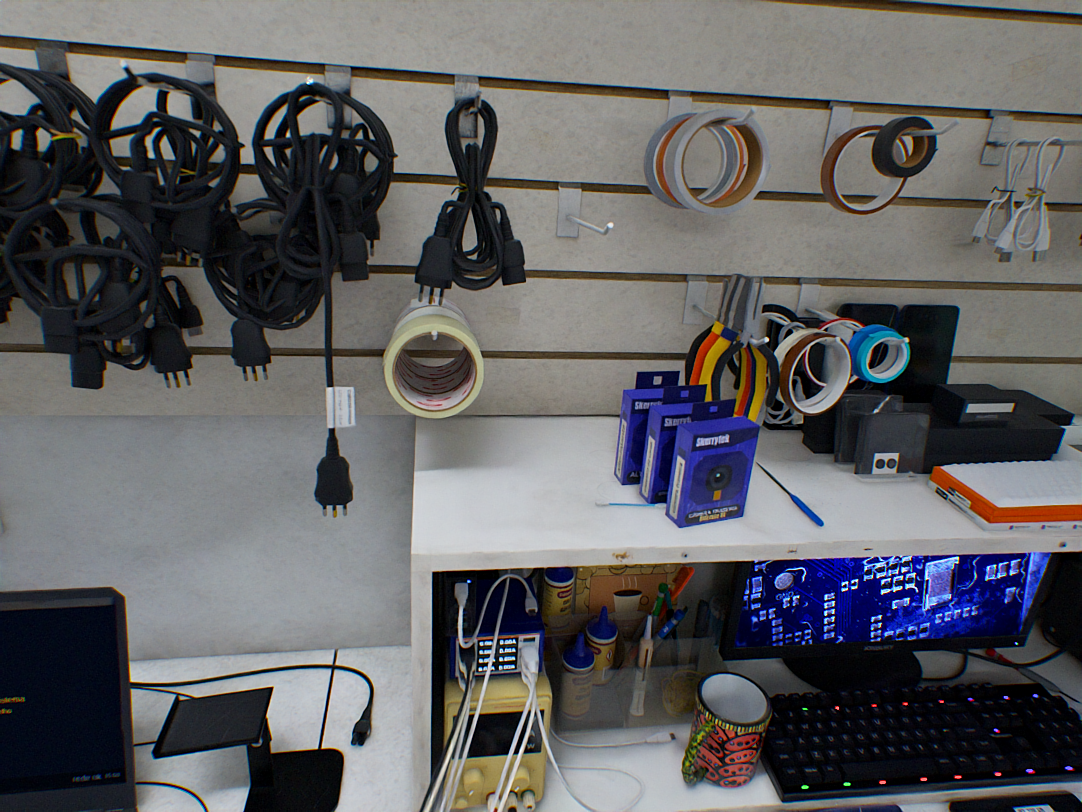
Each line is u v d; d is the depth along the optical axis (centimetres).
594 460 82.1
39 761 75.2
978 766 86.5
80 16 69.2
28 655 73.3
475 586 71.4
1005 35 82.3
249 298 70.3
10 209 62.1
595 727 90.4
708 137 81.8
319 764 85.1
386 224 80.4
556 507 72.0
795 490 78.5
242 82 73.1
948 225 90.2
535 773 78.6
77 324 62.3
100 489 89.5
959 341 96.9
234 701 80.3
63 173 61.2
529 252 83.9
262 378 85.1
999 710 94.8
